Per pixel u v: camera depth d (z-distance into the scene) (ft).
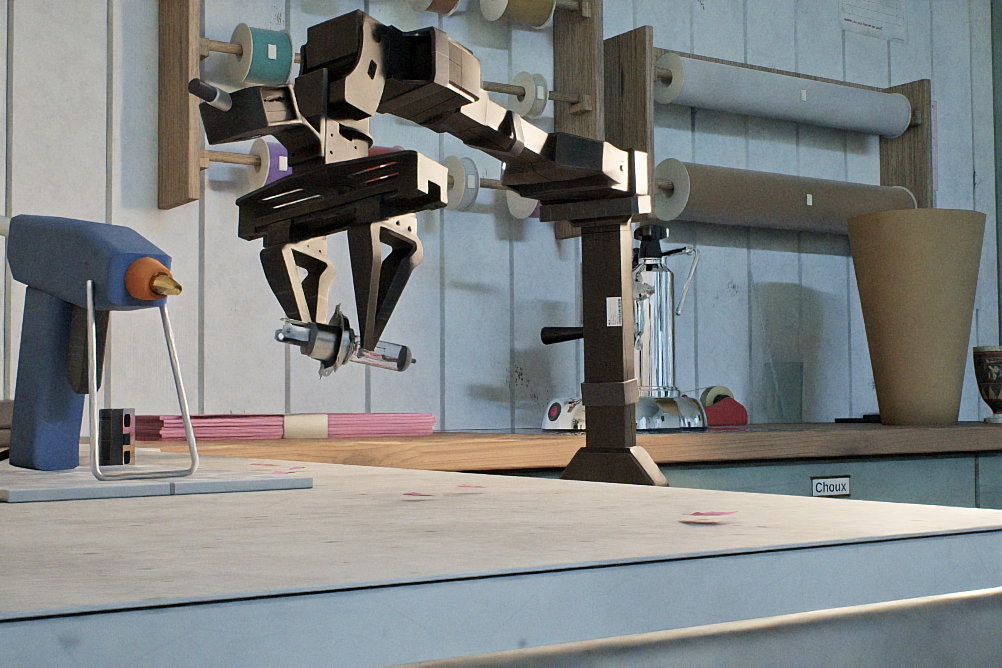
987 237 10.116
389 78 3.077
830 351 9.169
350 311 7.172
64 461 2.420
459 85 3.162
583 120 7.721
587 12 7.672
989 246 10.124
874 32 9.547
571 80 7.823
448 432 6.668
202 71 6.794
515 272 7.769
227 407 6.769
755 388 8.770
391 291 2.861
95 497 2.012
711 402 8.119
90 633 0.937
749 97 8.281
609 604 1.187
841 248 9.272
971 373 9.980
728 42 8.771
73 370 2.335
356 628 1.050
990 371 8.157
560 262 7.949
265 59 6.509
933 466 6.938
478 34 7.699
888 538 1.385
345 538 1.390
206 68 6.786
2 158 6.218
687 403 6.891
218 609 0.989
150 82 6.622
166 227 6.635
